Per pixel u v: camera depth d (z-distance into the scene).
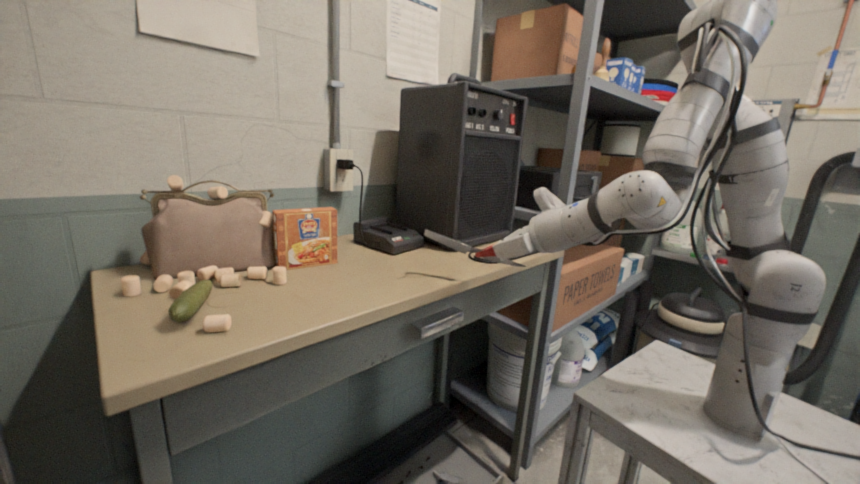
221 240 0.718
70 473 0.767
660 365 0.837
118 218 0.729
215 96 0.798
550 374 1.486
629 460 1.010
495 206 1.078
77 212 0.686
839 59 1.485
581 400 0.711
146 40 0.700
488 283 0.909
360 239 0.999
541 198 0.642
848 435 0.652
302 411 1.142
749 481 0.545
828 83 1.479
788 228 1.660
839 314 1.452
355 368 0.665
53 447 0.738
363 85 1.041
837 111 1.505
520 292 1.035
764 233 0.618
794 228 1.646
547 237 0.610
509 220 1.154
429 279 0.780
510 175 1.101
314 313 0.598
